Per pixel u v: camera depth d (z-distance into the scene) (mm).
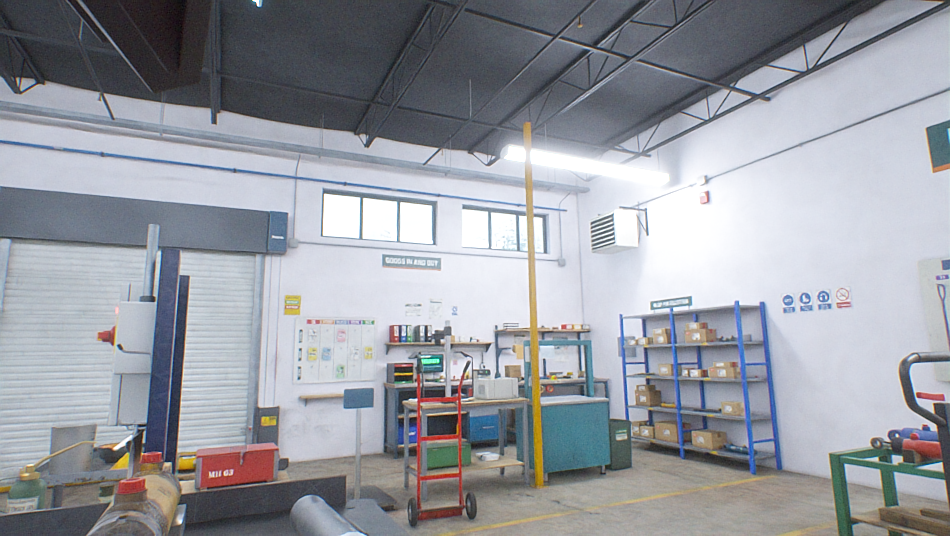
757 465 5894
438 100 6701
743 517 4077
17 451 5432
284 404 6686
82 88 6254
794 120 5758
